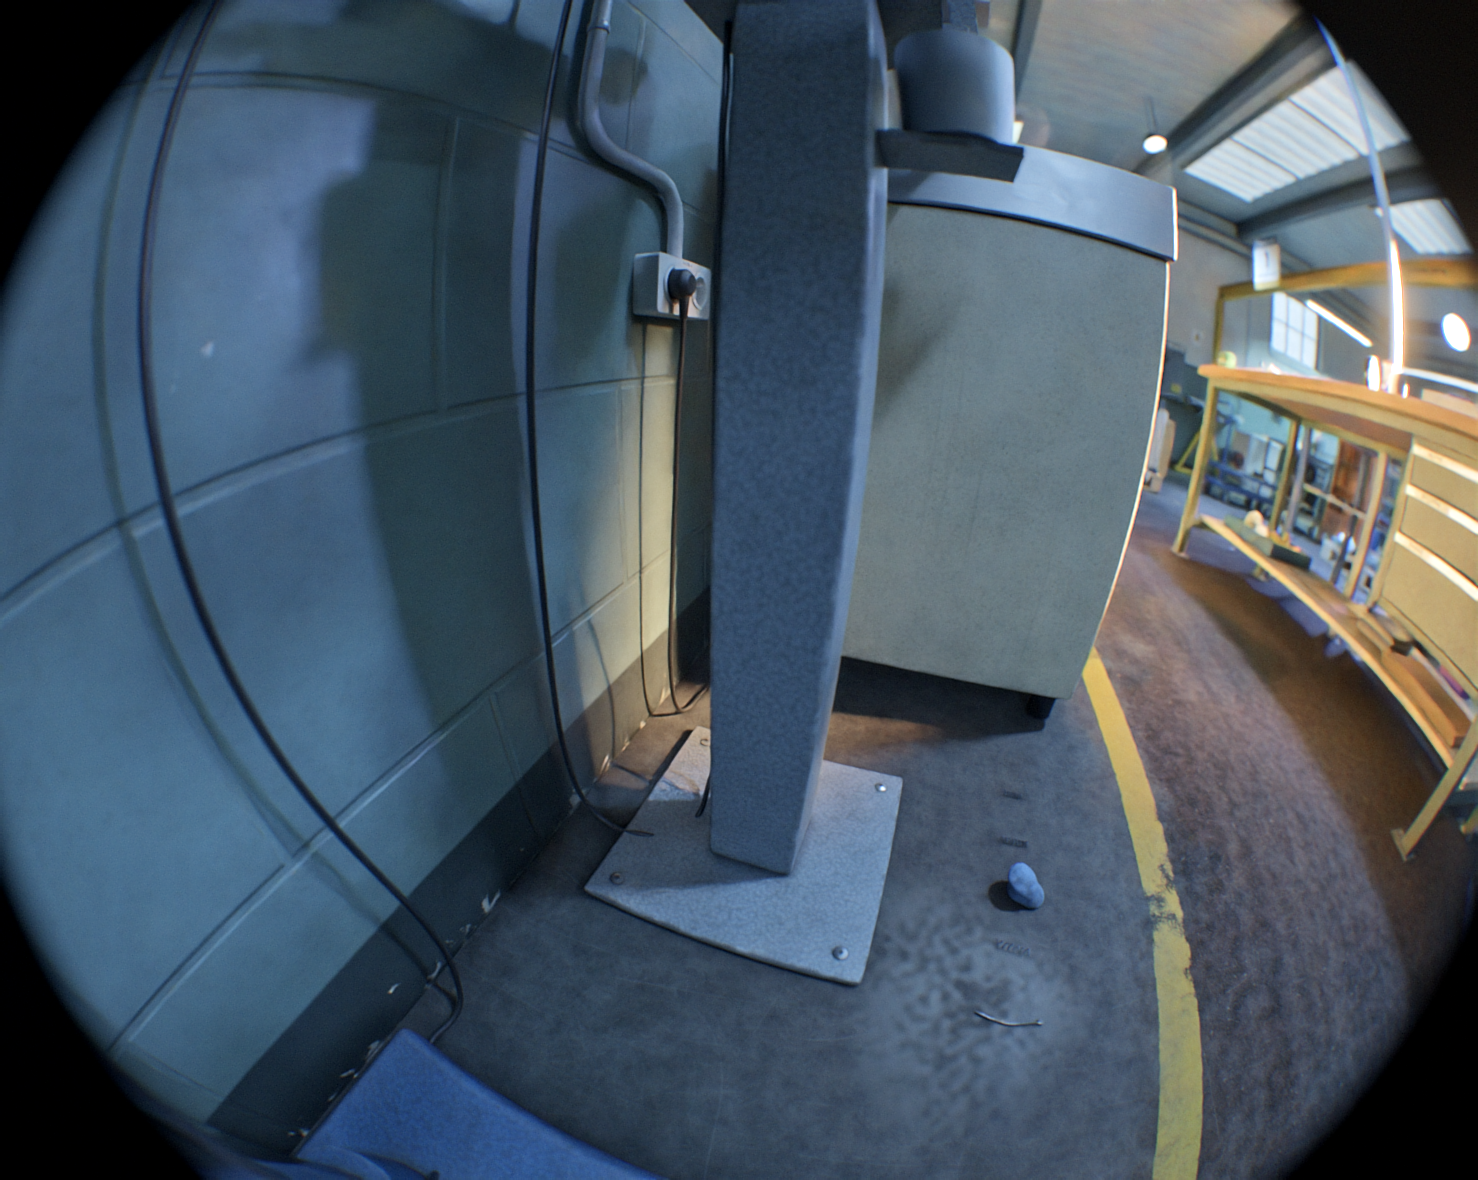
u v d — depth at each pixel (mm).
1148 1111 173
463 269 292
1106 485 591
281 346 181
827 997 388
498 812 452
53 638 61
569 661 549
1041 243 492
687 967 418
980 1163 193
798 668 396
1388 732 512
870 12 173
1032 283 522
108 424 85
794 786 451
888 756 719
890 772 689
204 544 161
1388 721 547
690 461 753
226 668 154
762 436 332
